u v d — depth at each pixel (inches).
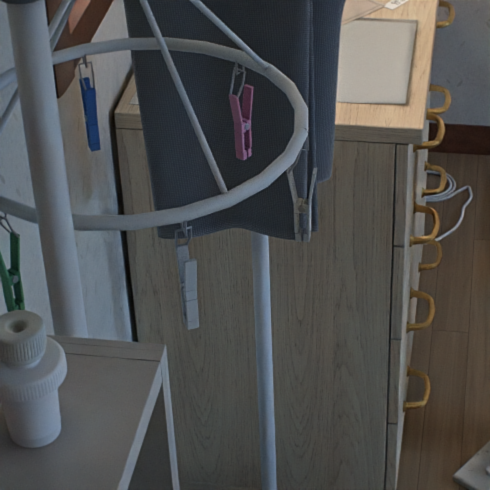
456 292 115.30
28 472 32.95
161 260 84.33
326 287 83.41
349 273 82.52
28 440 33.44
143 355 36.39
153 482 38.90
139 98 66.58
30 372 32.36
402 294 82.81
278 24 62.91
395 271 81.91
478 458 98.50
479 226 123.00
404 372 93.55
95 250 78.29
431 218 124.31
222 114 66.72
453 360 108.21
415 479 97.76
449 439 100.95
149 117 66.86
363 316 84.22
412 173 84.49
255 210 69.16
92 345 36.82
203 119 66.77
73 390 35.34
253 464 93.13
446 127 131.73
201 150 67.65
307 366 87.28
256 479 93.91
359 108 77.98
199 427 91.96
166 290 85.63
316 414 89.52
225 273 84.09
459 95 129.73
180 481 95.28
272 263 83.05
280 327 85.81
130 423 34.25
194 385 89.84
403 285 82.43
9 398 32.24
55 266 39.05
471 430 101.63
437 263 108.59
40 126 36.40
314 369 87.33
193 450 93.31
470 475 97.14
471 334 110.73
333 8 64.47
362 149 77.39
